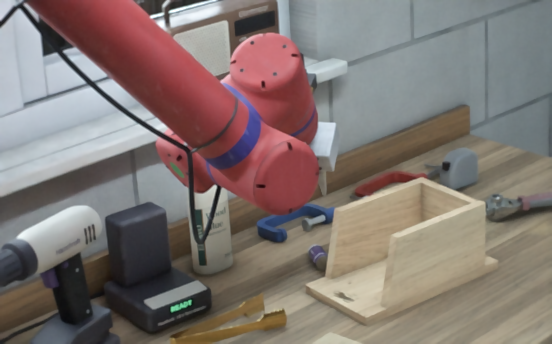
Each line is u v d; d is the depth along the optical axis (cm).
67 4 150.1
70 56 216.3
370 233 216.5
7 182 197.7
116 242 206.5
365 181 254.5
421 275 206.5
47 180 207.5
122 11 154.4
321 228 236.0
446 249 208.3
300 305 209.7
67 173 209.8
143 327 204.0
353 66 248.6
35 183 201.3
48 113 213.1
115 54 155.8
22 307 207.8
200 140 167.0
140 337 202.9
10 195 203.4
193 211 172.1
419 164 260.9
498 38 276.6
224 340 200.7
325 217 236.6
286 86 184.0
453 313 204.3
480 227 211.8
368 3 247.2
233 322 205.8
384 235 218.5
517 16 279.3
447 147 268.4
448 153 248.3
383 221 217.5
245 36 226.4
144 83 159.4
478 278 214.6
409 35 257.2
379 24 250.6
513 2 277.2
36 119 211.7
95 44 154.5
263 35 188.5
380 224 217.3
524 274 214.8
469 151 247.5
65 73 214.9
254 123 170.3
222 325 205.1
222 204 218.4
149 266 209.9
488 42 274.6
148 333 203.9
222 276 220.7
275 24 230.1
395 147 259.5
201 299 207.1
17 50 207.5
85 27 152.5
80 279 189.5
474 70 273.6
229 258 222.7
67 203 211.3
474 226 210.8
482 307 205.4
